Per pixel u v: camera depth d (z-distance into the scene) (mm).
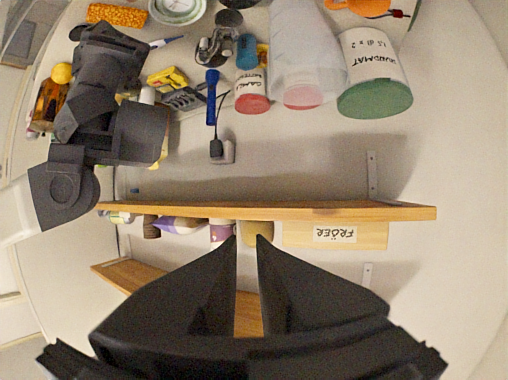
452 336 267
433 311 328
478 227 273
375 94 258
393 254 398
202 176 614
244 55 285
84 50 114
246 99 399
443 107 313
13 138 303
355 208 254
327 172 464
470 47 188
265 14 235
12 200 73
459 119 290
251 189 548
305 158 485
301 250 497
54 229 522
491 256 232
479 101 232
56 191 101
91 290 652
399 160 388
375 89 242
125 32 221
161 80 394
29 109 295
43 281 420
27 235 85
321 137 466
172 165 668
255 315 431
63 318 458
